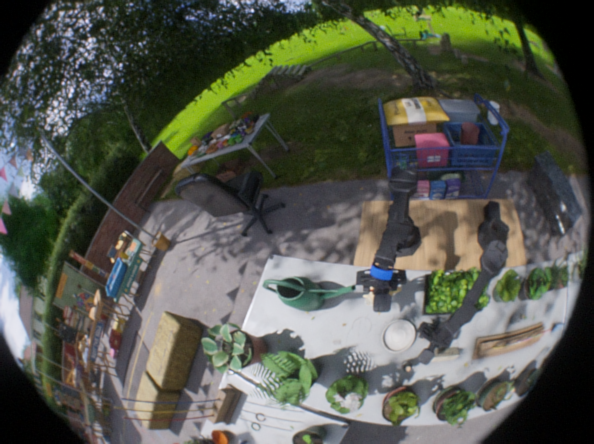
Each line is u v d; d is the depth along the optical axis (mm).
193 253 2639
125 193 4678
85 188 3848
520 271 318
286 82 5922
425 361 334
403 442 331
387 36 1995
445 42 2622
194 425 928
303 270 936
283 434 414
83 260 2968
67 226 3229
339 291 609
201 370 1420
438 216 800
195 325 1758
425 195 1253
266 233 2183
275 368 500
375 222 987
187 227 3169
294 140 3112
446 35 2387
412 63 2121
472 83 1807
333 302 766
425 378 365
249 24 2048
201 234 2817
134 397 1301
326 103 3452
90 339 1568
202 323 1810
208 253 2470
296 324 777
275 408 529
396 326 568
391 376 447
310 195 2203
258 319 875
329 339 669
